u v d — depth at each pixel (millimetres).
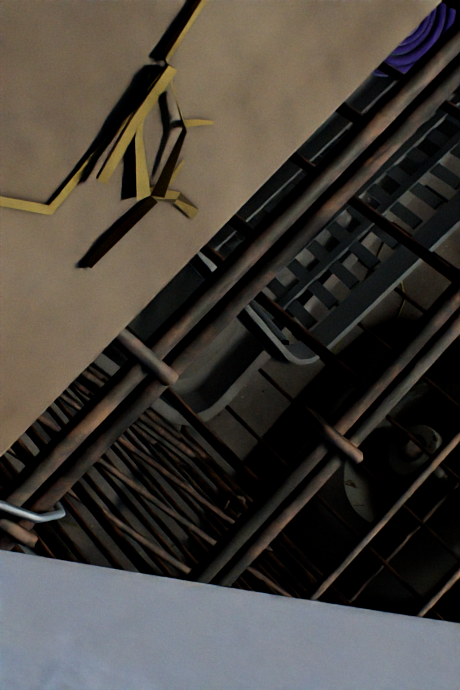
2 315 381
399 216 1296
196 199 391
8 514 424
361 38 392
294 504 495
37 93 361
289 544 1319
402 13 394
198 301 423
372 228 1302
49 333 389
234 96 383
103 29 361
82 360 396
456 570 542
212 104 382
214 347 1436
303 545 1425
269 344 1251
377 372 490
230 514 1314
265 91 386
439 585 543
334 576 518
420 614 543
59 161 370
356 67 395
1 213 369
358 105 1374
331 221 1323
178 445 1336
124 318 396
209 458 1411
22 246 375
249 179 395
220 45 376
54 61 359
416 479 516
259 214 1397
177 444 1336
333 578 518
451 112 527
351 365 1498
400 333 1488
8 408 393
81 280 386
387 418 1336
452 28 423
